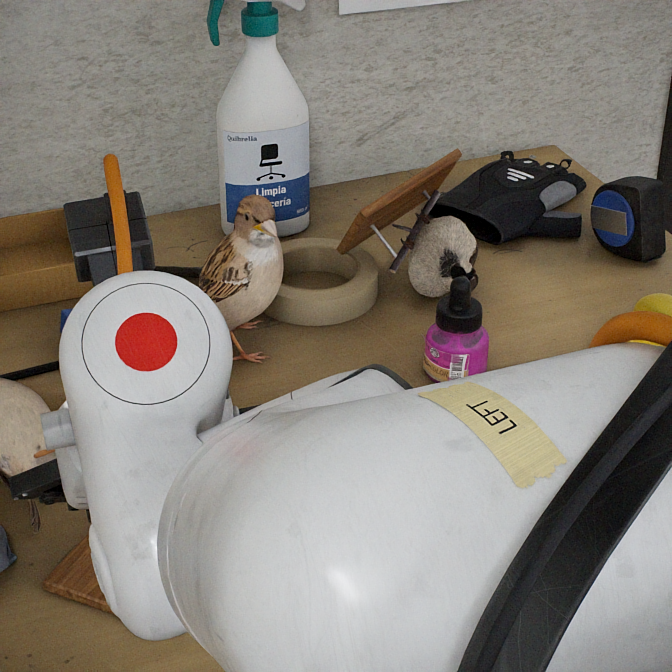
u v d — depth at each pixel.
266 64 1.184
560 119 1.466
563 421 0.305
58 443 0.655
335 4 1.293
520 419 0.304
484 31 1.372
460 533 0.288
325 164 1.380
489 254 1.242
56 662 0.809
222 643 0.305
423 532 0.287
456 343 1.039
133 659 0.811
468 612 0.286
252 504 0.299
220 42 1.267
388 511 0.288
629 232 1.211
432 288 1.153
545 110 1.452
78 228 0.709
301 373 1.074
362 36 1.321
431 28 1.346
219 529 0.310
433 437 0.300
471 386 0.318
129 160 1.293
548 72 1.428
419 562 0.285
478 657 0.265
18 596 0.857
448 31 1.356
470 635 0.287
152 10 1.225
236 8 1.256
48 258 1.223
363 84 1.349
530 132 1.459
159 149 1.299
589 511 0.288
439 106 1.397
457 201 1.288
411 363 1.087
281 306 1.133
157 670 0.804
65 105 1.239
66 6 1.193
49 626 0.834
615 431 0.300
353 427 0.305
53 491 0.777
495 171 1.332
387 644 0.284
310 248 1.202
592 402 0.309
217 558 0.304
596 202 1.236
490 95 1.415
